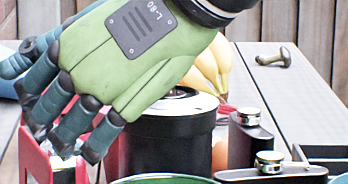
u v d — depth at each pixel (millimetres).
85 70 639
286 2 2345
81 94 647
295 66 1612
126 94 637
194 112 797
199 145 813
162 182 764
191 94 843
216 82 1350
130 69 633
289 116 1305
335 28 2357
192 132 802
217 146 1004
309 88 1463
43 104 665
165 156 804
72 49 644
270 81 1504
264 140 859
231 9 617
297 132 1231
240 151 891
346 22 2357
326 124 1270
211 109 809
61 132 665
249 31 2359
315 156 1012
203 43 636
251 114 889
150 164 807
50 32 682
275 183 761
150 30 628
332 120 1289
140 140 806
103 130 649
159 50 630
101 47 637
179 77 640
